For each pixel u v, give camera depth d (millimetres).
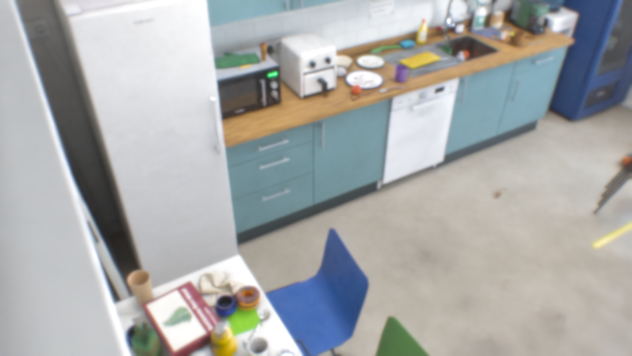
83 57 2202
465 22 4240
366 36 3792
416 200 3909
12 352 402
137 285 2179
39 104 704
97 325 423
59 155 612
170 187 2804
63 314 431
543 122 4835
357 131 3451
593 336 2970
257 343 1994
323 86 3210
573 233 3649
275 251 3466
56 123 2956
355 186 3751
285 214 3521
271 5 2910
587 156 4406
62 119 2962
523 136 4638
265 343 1983
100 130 2444
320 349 2354
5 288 452
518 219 3757
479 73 3796
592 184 4099
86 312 433
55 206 539
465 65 3712
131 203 2728
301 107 3202
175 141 2664
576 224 3724
